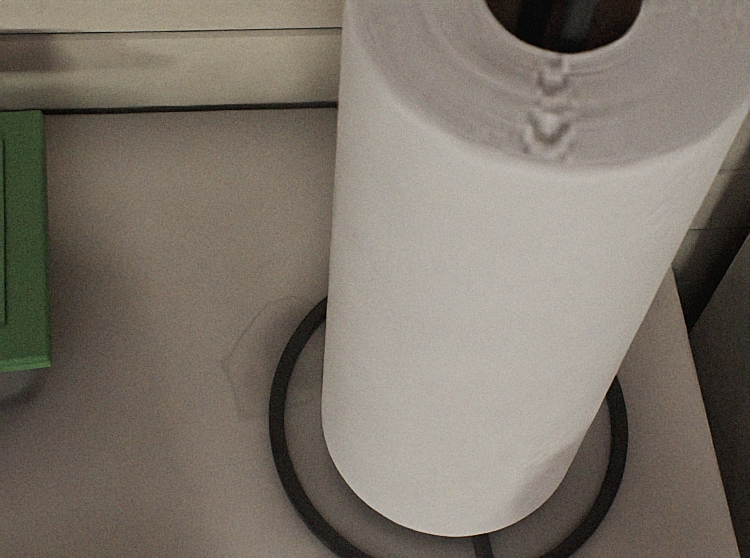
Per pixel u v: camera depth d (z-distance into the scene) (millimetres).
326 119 667
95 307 603
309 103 675
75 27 608
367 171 356
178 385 585
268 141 658
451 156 316
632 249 351
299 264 621
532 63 324
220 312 605
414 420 454
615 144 313
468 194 326
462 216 335
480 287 362
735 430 772
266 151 654
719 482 578
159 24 611
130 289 609
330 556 549
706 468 580
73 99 656
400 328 405
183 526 551
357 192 372
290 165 651
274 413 573
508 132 313
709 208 806
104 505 554
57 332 595
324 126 665
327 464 570
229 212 634
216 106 670
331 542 545
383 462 502
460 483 492
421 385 429
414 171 332
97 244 620
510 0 368
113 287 609
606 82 321
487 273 354
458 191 327
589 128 314
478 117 314
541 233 332
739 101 323
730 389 777
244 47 631
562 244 337
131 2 596
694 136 316
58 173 639
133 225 627
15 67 630
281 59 641
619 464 571
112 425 573
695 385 601
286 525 554
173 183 641
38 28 607
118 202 633
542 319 374
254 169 648
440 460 476
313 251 626
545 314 372
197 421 576
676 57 326
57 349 590
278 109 669
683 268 872
